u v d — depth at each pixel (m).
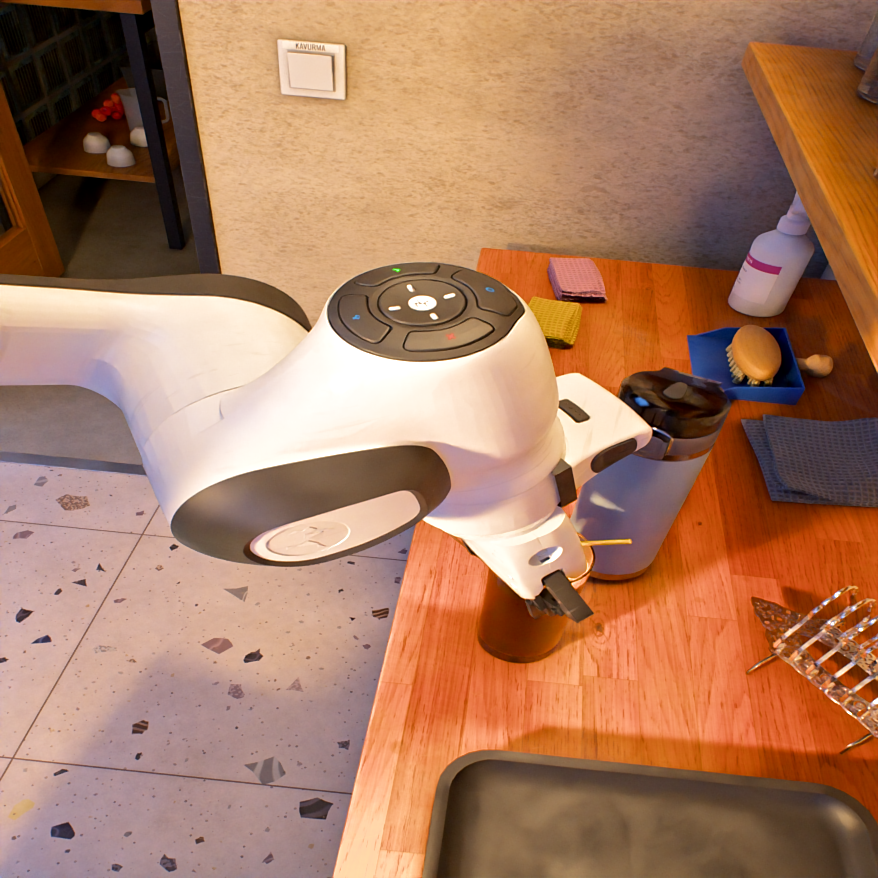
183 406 0.361
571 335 1.080
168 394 0.368
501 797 0.604
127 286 0.395
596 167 1.247
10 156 2.343
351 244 1.394
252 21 1.126
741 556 0.822
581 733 0.664
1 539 1.858
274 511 0.339
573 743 0.657
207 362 0.371
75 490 1.988
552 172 1.260
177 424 0.357
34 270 2.565
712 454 0.939
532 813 0.596
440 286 0.340
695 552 0.822
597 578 0.789
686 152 1.216
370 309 0.331
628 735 0.666
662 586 0.786
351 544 0.381
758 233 1.310
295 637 1.707
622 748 0.657
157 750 1.504
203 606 1.752
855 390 1.053
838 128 0.782
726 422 0.986
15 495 1.963
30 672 1.608
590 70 1.137
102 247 2.887
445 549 0.805
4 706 1.551
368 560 1.877
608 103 1.170
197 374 0.368
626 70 1.133
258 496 0.337
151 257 2.855
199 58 1.171
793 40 1.084
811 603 0.782
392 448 0.347
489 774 0.612
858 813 0.596
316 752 1.519
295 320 0.420
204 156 1.290
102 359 0.395
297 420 0.335
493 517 0.438
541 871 0.566
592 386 0.486
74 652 1.648
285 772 1.487
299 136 1.250
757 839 0.592
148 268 2.798
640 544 0.732
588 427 0.461
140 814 1.415
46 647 1.653
